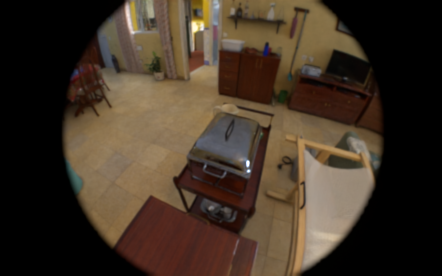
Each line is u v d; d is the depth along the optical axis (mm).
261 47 2535
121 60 3934
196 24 5894
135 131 2033
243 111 2561
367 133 2239
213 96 2954
